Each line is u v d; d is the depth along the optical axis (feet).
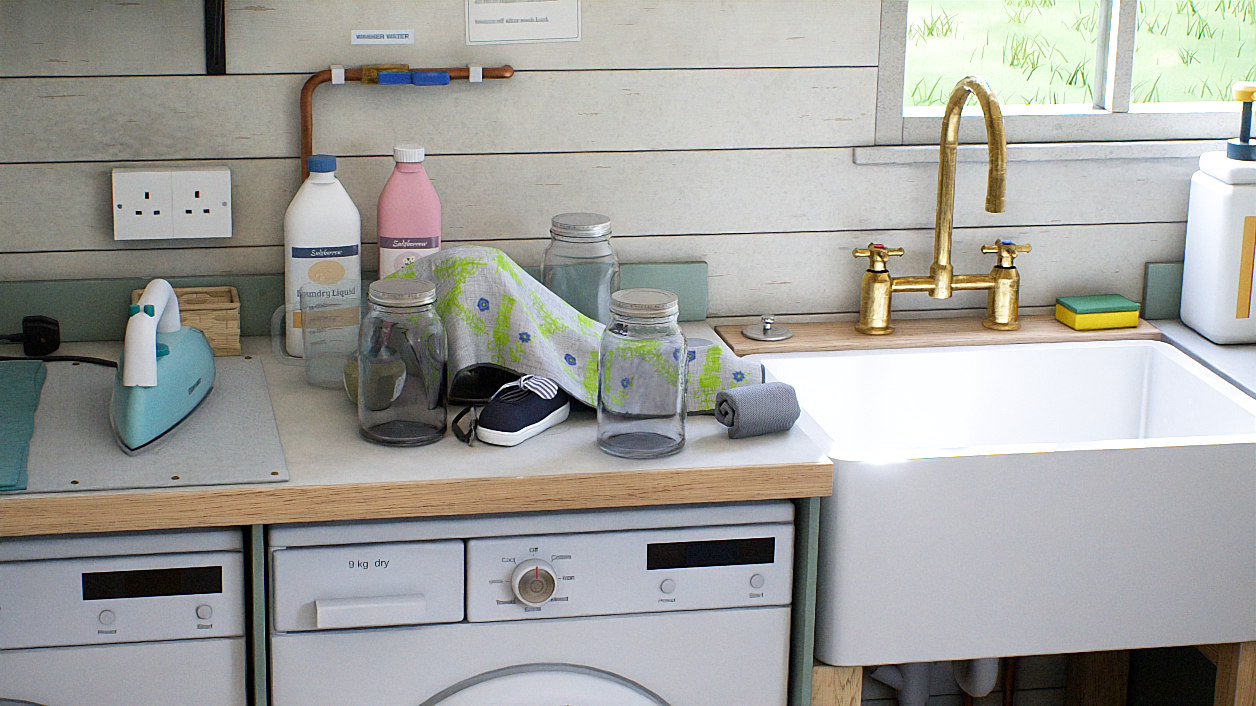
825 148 11.062
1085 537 9.765
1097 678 11.791
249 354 10.433
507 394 9.528
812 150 11.050
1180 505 9.811
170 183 10.391
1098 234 11.439
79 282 10.488
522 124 10.751
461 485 8.944
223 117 10.481
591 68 10.747
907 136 11.137
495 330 9.675
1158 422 11.071
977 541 9.674
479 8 10.574
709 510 9.400
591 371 9.755
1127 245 11.483
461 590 9.274
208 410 9.614
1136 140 11.371
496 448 9.293
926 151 11.118
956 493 9.597
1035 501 9.676
